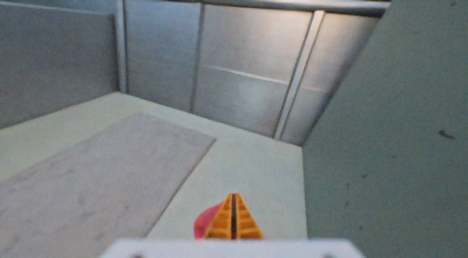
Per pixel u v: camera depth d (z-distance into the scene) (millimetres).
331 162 295
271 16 473
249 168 434
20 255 239
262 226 309
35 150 418
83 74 629
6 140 439
